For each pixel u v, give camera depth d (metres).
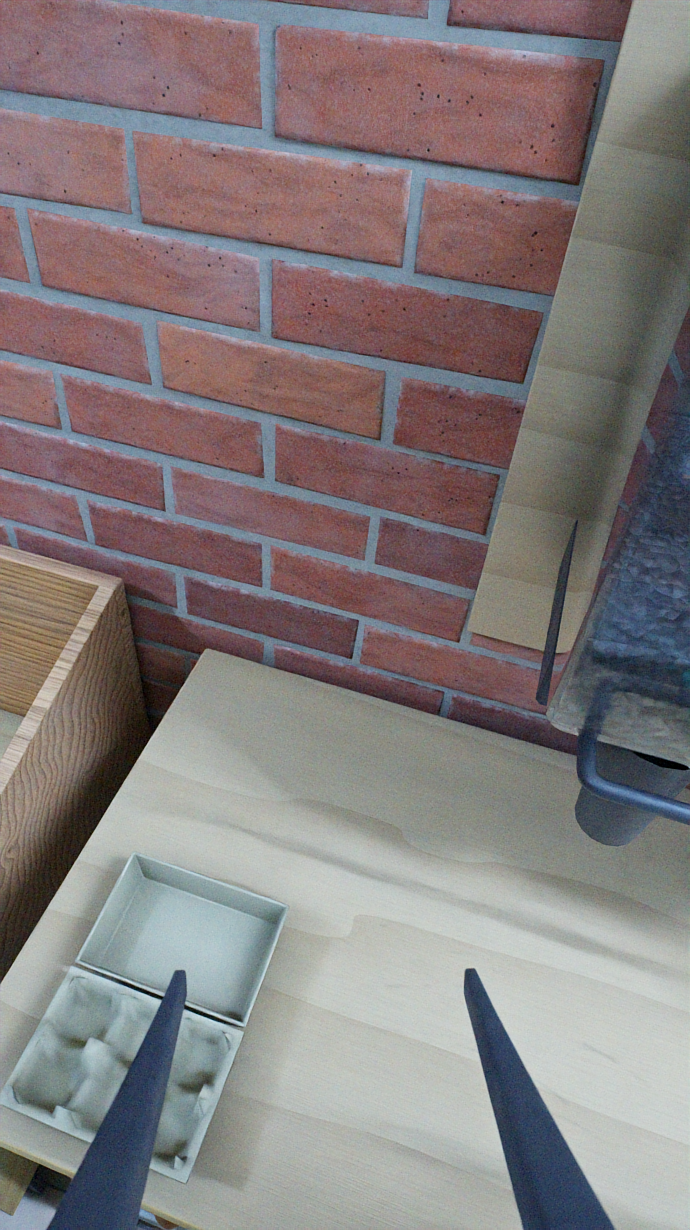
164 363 0.714
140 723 1.087
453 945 0.715
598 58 0.470
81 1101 0.596
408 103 0.515
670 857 0.790
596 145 0.486
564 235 0.539
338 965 0.697
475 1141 0.608
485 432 0.658
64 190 0.633
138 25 0.535
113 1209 0.176
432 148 0.528
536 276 0.562
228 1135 0.602
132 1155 0.189
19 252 0.686
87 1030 0.644
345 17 0.497
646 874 0.775
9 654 1.072
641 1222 0.578
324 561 0.820
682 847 0.799
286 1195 0.578
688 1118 0.628
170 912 0.714
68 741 0.892
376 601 0.833
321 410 0.695
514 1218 0.576
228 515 0.819
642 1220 0.579
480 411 0.646
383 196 0.559
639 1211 0.583
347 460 0.723
